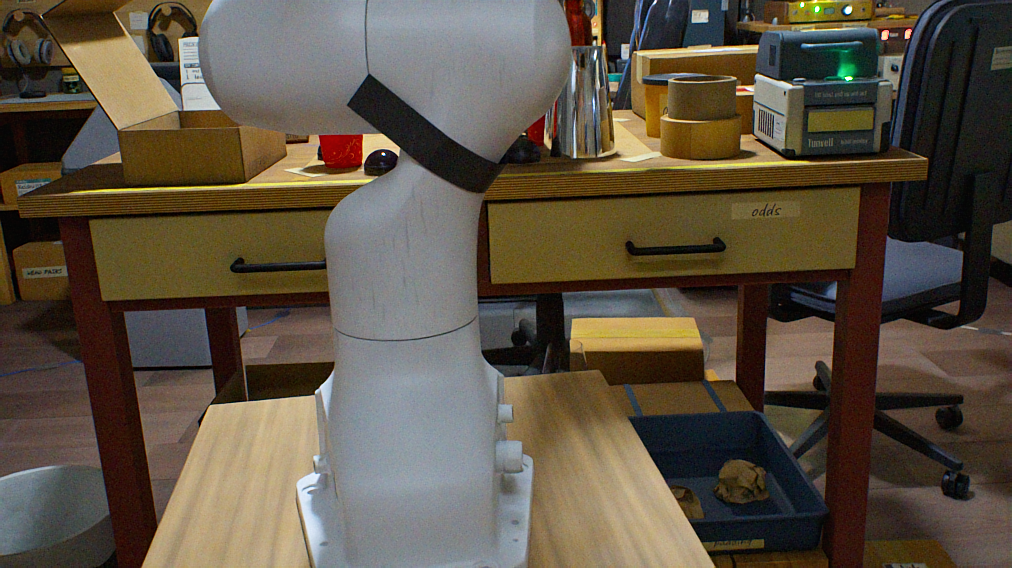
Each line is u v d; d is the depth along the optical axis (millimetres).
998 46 1742
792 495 1469
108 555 1420
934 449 2034
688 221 1176
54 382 2839
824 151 1176
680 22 2152
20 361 3015
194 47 1601
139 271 1177
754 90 1322
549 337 2609
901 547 1616
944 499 2022
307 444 822
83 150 2708
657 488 728
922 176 1156
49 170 3510
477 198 665
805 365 2743
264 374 1511
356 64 608
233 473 778
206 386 2762
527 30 602
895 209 1784
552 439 812
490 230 1173
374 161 1184
